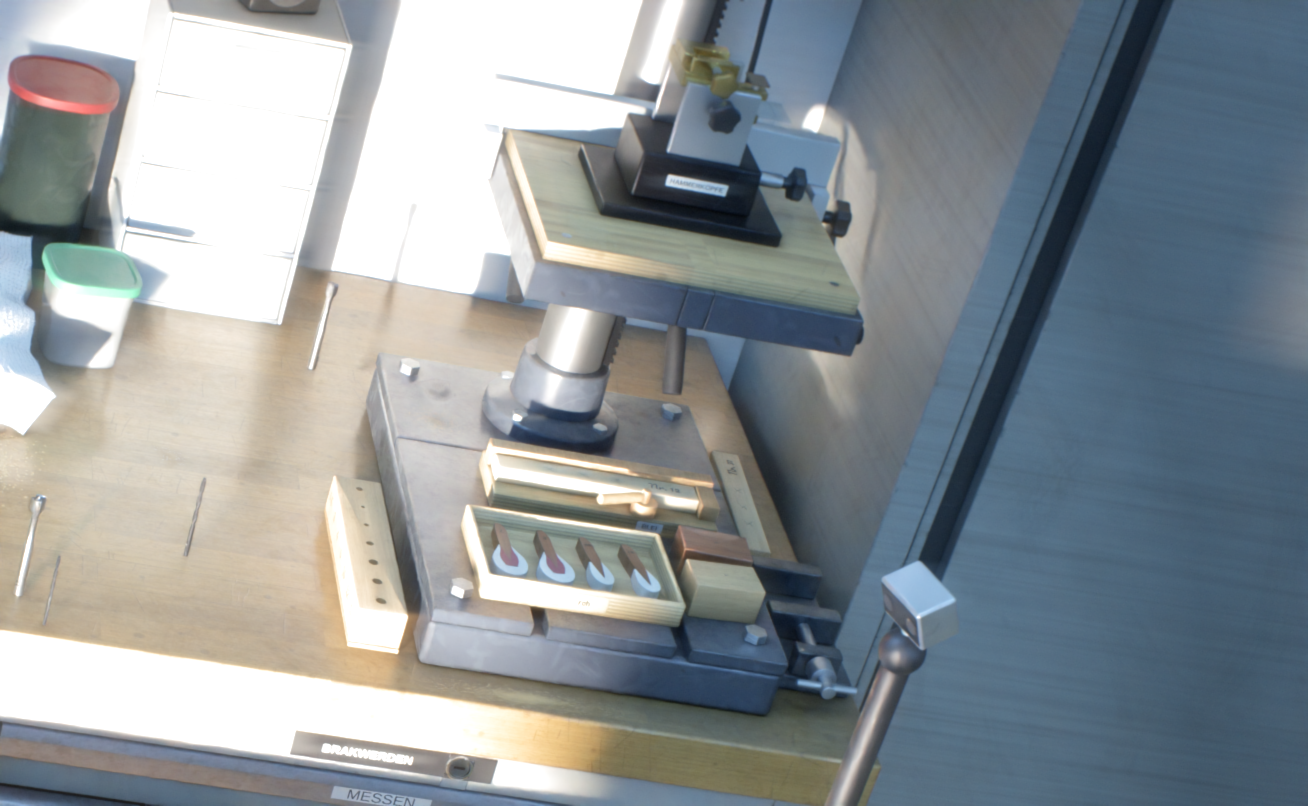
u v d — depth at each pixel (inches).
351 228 121.99
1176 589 111.17
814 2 118.32
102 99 114.01
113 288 109.18
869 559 109.22
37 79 114.17
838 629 104.92
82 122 113.62
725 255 96.91
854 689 101.89
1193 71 100.24
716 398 121.01
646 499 104.83
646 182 97.63
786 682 103.15
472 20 117.67
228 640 97.92
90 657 96.08
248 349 115.27
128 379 111.10
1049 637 111.89
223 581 100.87
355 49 117.95
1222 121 101.29
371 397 112.51
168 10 110.57
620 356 122.22
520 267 96.33
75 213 115.94
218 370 113.29
